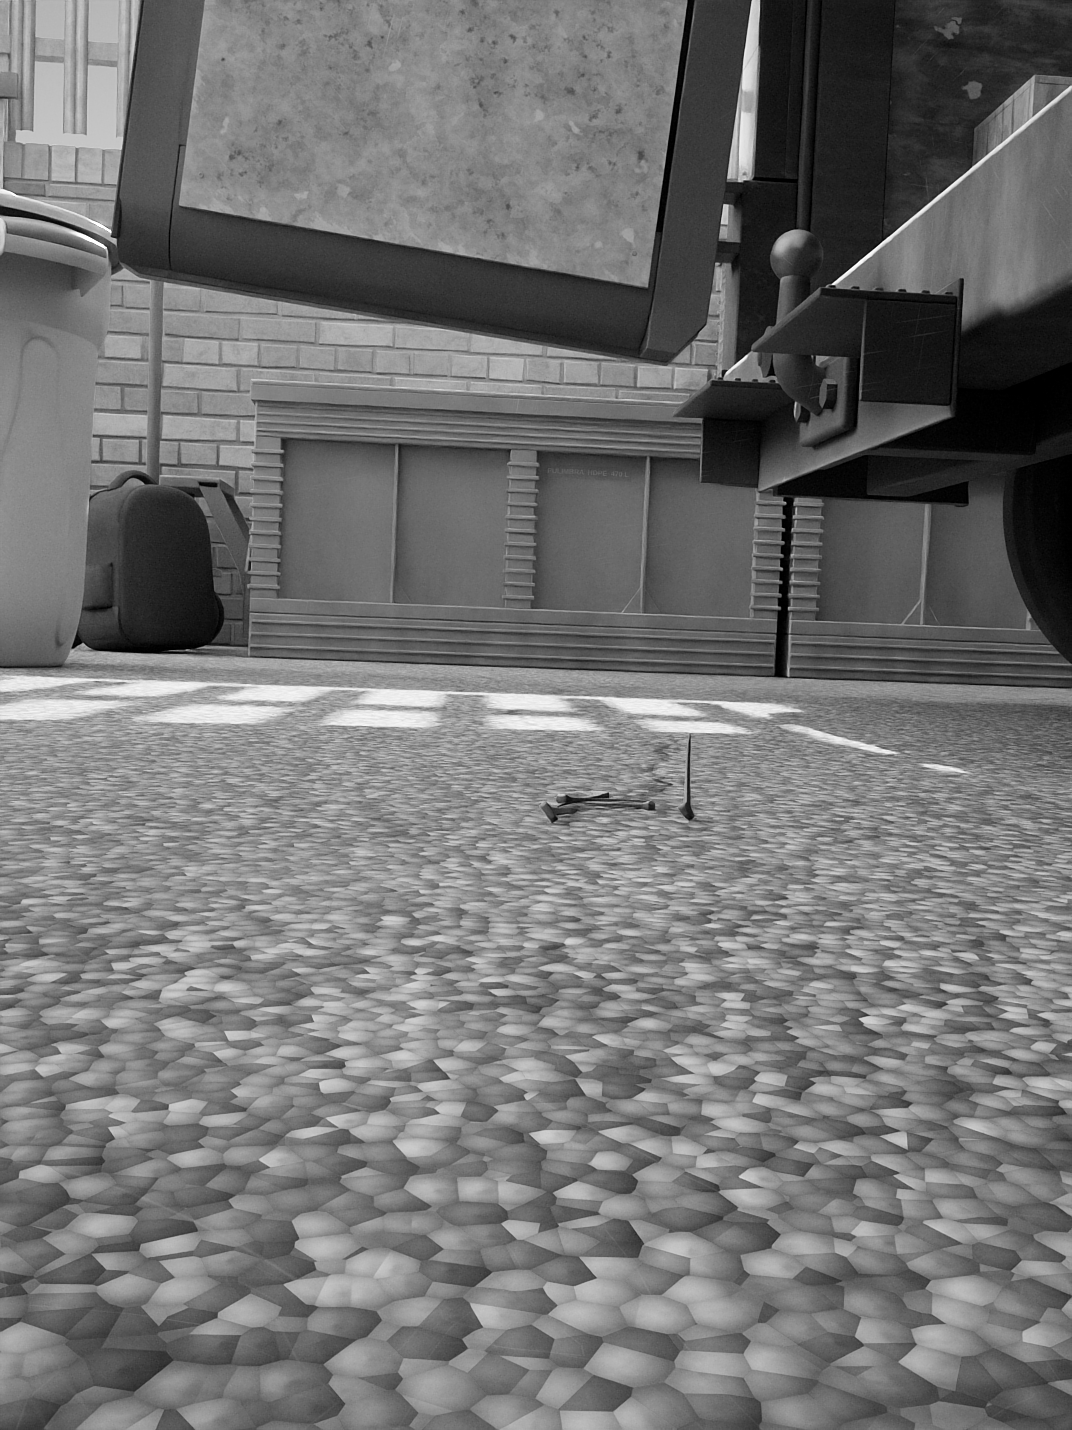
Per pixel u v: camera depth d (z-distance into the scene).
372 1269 0.202
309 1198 0.226
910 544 3.312
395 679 2.285
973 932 0.456
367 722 1.289
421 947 0.403
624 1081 0.290
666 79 2.047
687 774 0.714
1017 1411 0.171
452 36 2.007
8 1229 0.210
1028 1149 0.261
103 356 4.170
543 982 0.369
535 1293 0.197
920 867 0.583
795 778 0.933
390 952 0.395
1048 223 0.990
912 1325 0.192
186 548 3.267
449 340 4.244
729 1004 0.354
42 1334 0.180
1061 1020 0.352
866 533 3.302
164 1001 0.337
